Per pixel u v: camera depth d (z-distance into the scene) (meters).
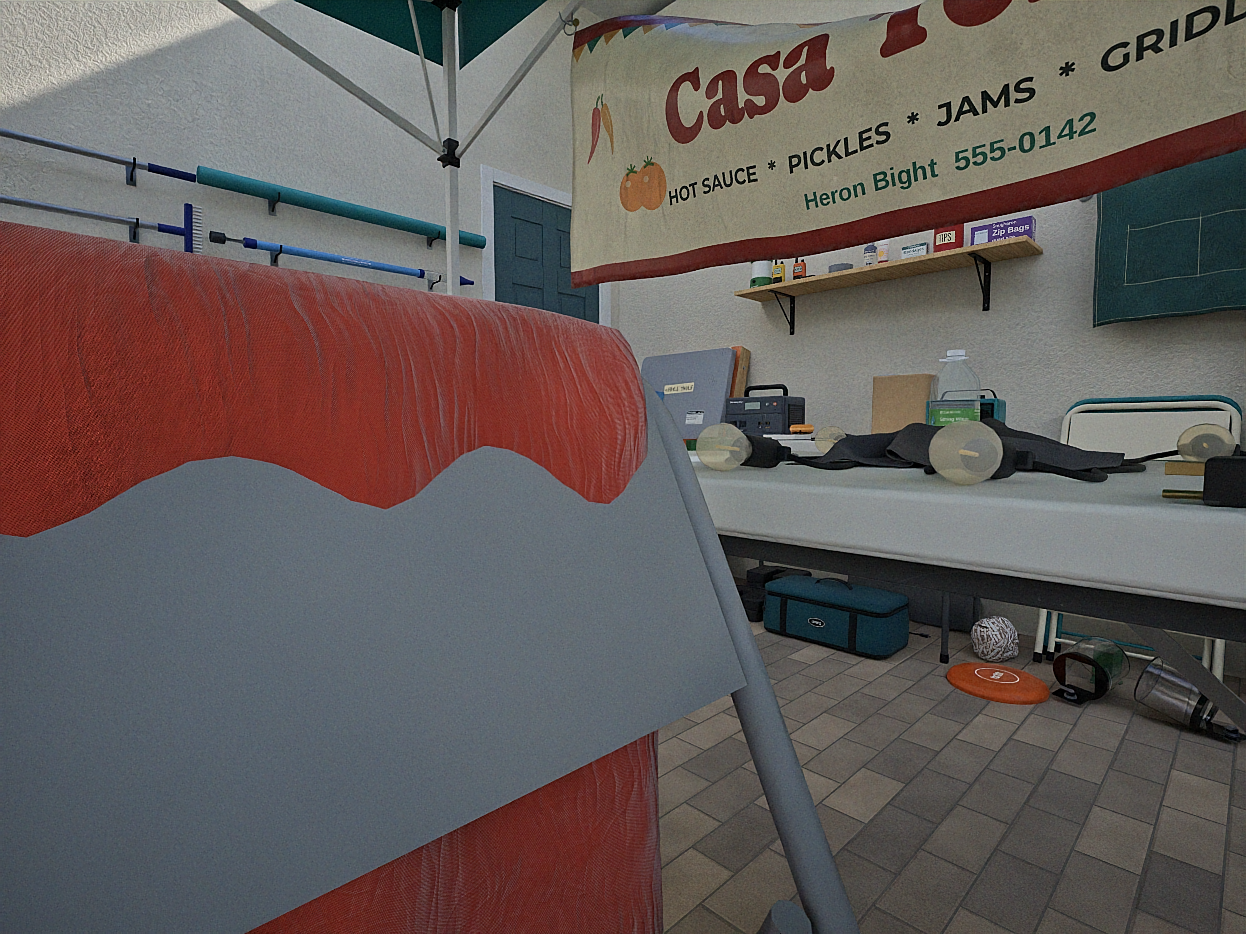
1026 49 0.808
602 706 0.244
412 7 1.657
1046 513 0.333
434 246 2.995
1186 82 0.743
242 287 0.206
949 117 0.887
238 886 0.155
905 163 0.949
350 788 0.179
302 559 0.194
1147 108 0.773
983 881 1.079
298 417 0.203
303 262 2.594
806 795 0.298
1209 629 0.325
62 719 0.147
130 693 0.156
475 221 3.142
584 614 0.256
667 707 0.264
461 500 0.239
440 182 3.001
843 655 2.167
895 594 2.238
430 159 2.960
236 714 0.168
